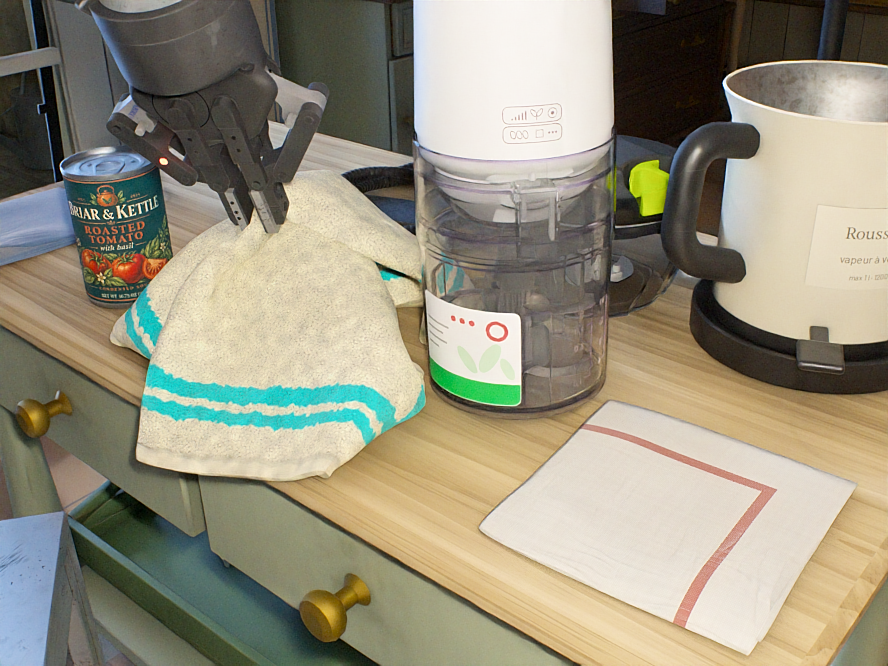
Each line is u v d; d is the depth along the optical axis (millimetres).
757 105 547
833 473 519
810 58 3995
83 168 682
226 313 605
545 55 475
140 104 529
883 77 626
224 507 639
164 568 1009
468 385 564
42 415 725
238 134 529
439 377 582
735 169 592
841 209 545
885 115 629
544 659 476
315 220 605
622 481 507
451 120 498
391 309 582
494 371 552
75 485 1793
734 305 616
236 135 530
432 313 566
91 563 1013
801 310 581
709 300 674
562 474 515
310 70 2434
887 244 553
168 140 561
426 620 532
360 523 500
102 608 969
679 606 428
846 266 560
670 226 570
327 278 589
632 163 662
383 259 612
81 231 682
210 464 549
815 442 545
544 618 435
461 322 547
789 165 550
